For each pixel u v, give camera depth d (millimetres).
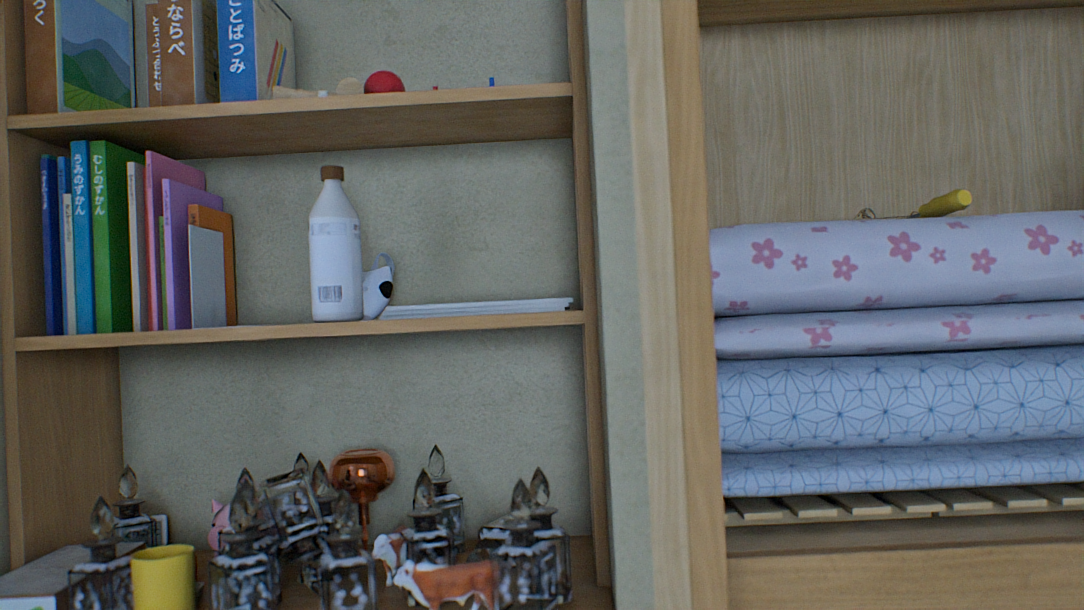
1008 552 1077
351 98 1232
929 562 1080
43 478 1292
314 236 1250
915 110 2001
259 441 1519
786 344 1213
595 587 1205
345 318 1258
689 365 1009
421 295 1515
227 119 1259
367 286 1418
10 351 1241
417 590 1078
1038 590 1075
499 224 1513
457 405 1510
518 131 1439
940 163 1997
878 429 1225
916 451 1269
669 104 1014
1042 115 1992
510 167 1514
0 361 1236
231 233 1504
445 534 1177
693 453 1007
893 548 1094
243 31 1321
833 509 1198
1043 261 1208
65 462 1351
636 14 1017
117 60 1465
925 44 2002
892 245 1221
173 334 1234
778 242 1234
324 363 1518
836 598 1083
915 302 1254
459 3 1521
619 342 1012
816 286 1228
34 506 1267
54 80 1285
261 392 1521
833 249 1222
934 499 1225
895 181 1999
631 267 1013
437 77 1520
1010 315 1216
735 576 1087
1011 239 1213
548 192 1511
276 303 1522
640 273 1012
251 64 1320
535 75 1515
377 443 1513
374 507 1511
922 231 1233
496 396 1508
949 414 1216
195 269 1338
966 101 1997
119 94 1466
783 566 1085
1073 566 1074
